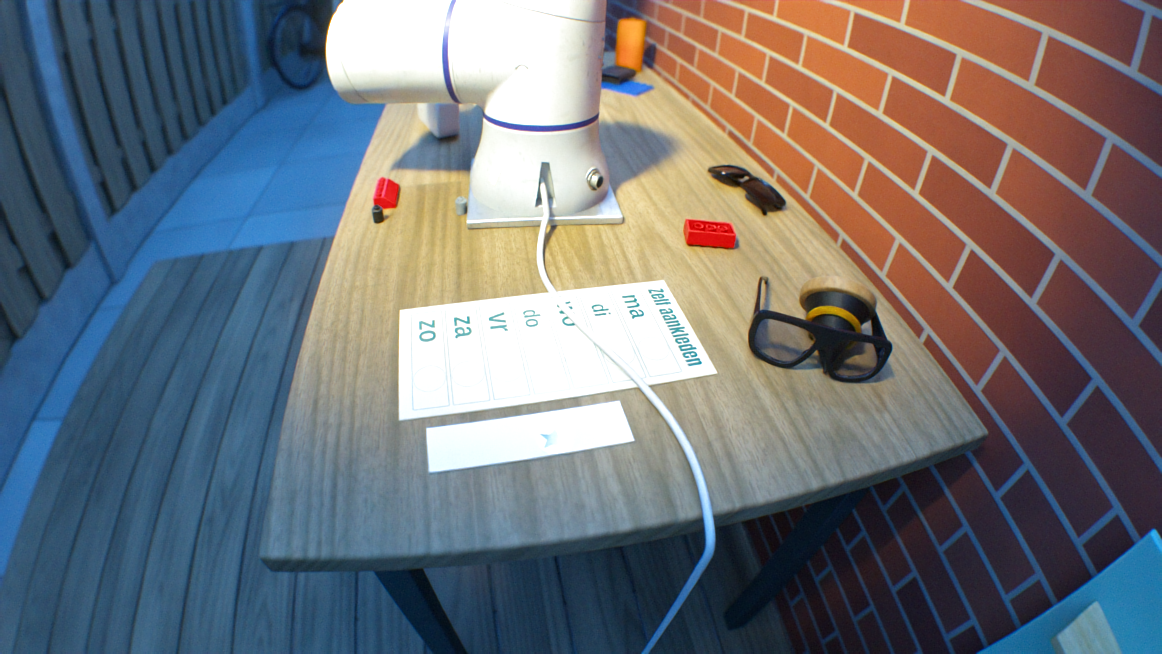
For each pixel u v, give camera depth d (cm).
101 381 131.2
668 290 59.2
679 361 50.7
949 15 44.1
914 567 58.4
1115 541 28.3
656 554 107.9
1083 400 34.3
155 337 149.1
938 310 55.2
